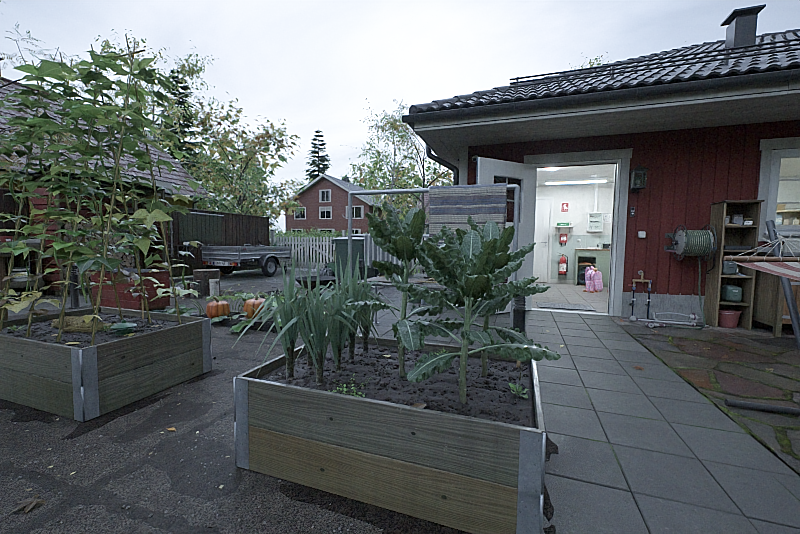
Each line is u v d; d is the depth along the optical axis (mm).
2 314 2277
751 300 3989
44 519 1197
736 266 4076
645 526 1196
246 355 2914
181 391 2210
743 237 4165
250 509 1250
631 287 4646
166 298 4681
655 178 4488
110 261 2054
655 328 4042
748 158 4166
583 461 1543
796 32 6583
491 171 4522
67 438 1672
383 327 3920
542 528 1179
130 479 1400
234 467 1479
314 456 1339
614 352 3117
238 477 1417
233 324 3881
